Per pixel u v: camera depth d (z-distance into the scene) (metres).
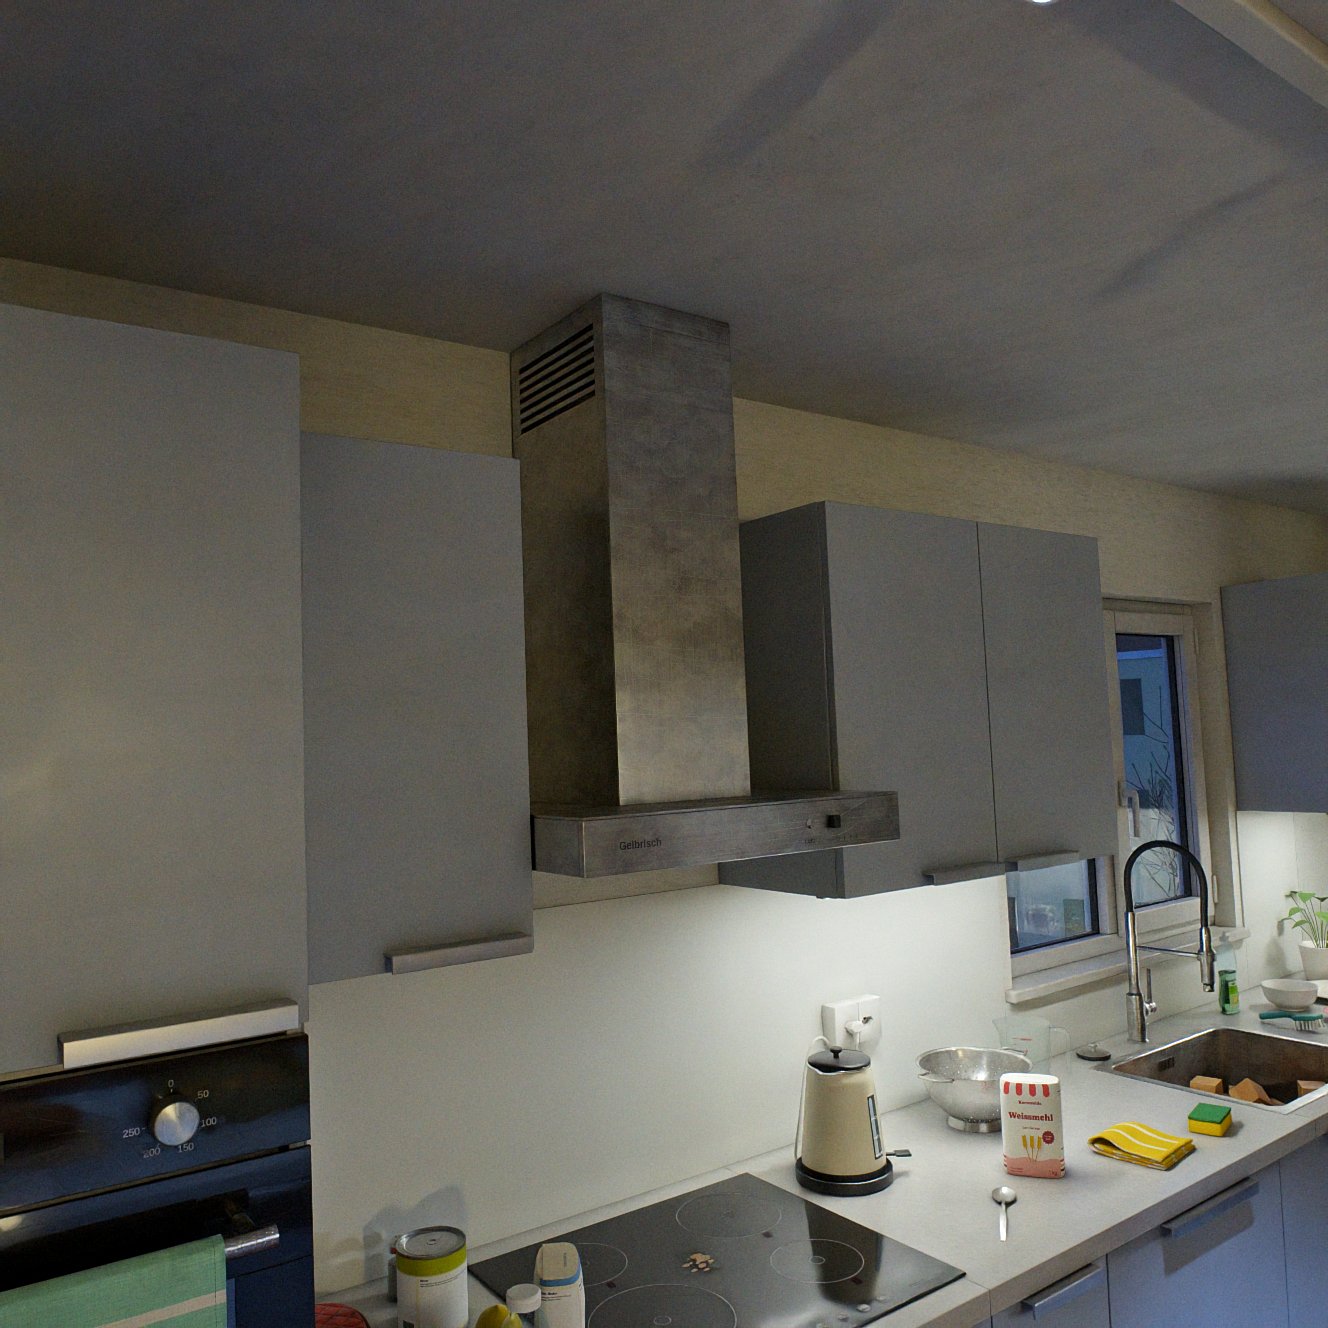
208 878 1.022
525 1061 1.867
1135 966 2.798
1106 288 1.781
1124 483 3.127
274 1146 1.035
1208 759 3.363
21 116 1.183
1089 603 2.364
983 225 1.542
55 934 0.945
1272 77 1.202
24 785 0.941
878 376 2.184
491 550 1.528
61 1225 0.927
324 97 1.178
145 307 1.617
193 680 1.030
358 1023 1.705
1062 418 2.528
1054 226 1.552
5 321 0.962
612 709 1.676
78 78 1.122
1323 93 1.187
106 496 0.999
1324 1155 2.232
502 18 1.061
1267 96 1.239
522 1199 1.841
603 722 1.697
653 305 1.777
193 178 1.331
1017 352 2.072
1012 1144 1.991
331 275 1.622
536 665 1.874
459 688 1.481
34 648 0.954
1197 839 3.285
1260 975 3.333
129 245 1.496
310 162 1.307
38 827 0.944
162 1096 0.983
